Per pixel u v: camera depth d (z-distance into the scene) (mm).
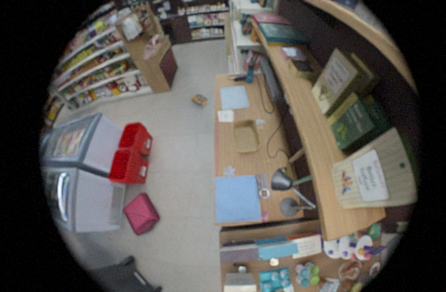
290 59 456
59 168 839
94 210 989
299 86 423
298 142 792
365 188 189
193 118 2101
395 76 183
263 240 618
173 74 2558
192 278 1153
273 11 768
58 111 2505
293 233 637
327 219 244
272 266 566
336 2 171
